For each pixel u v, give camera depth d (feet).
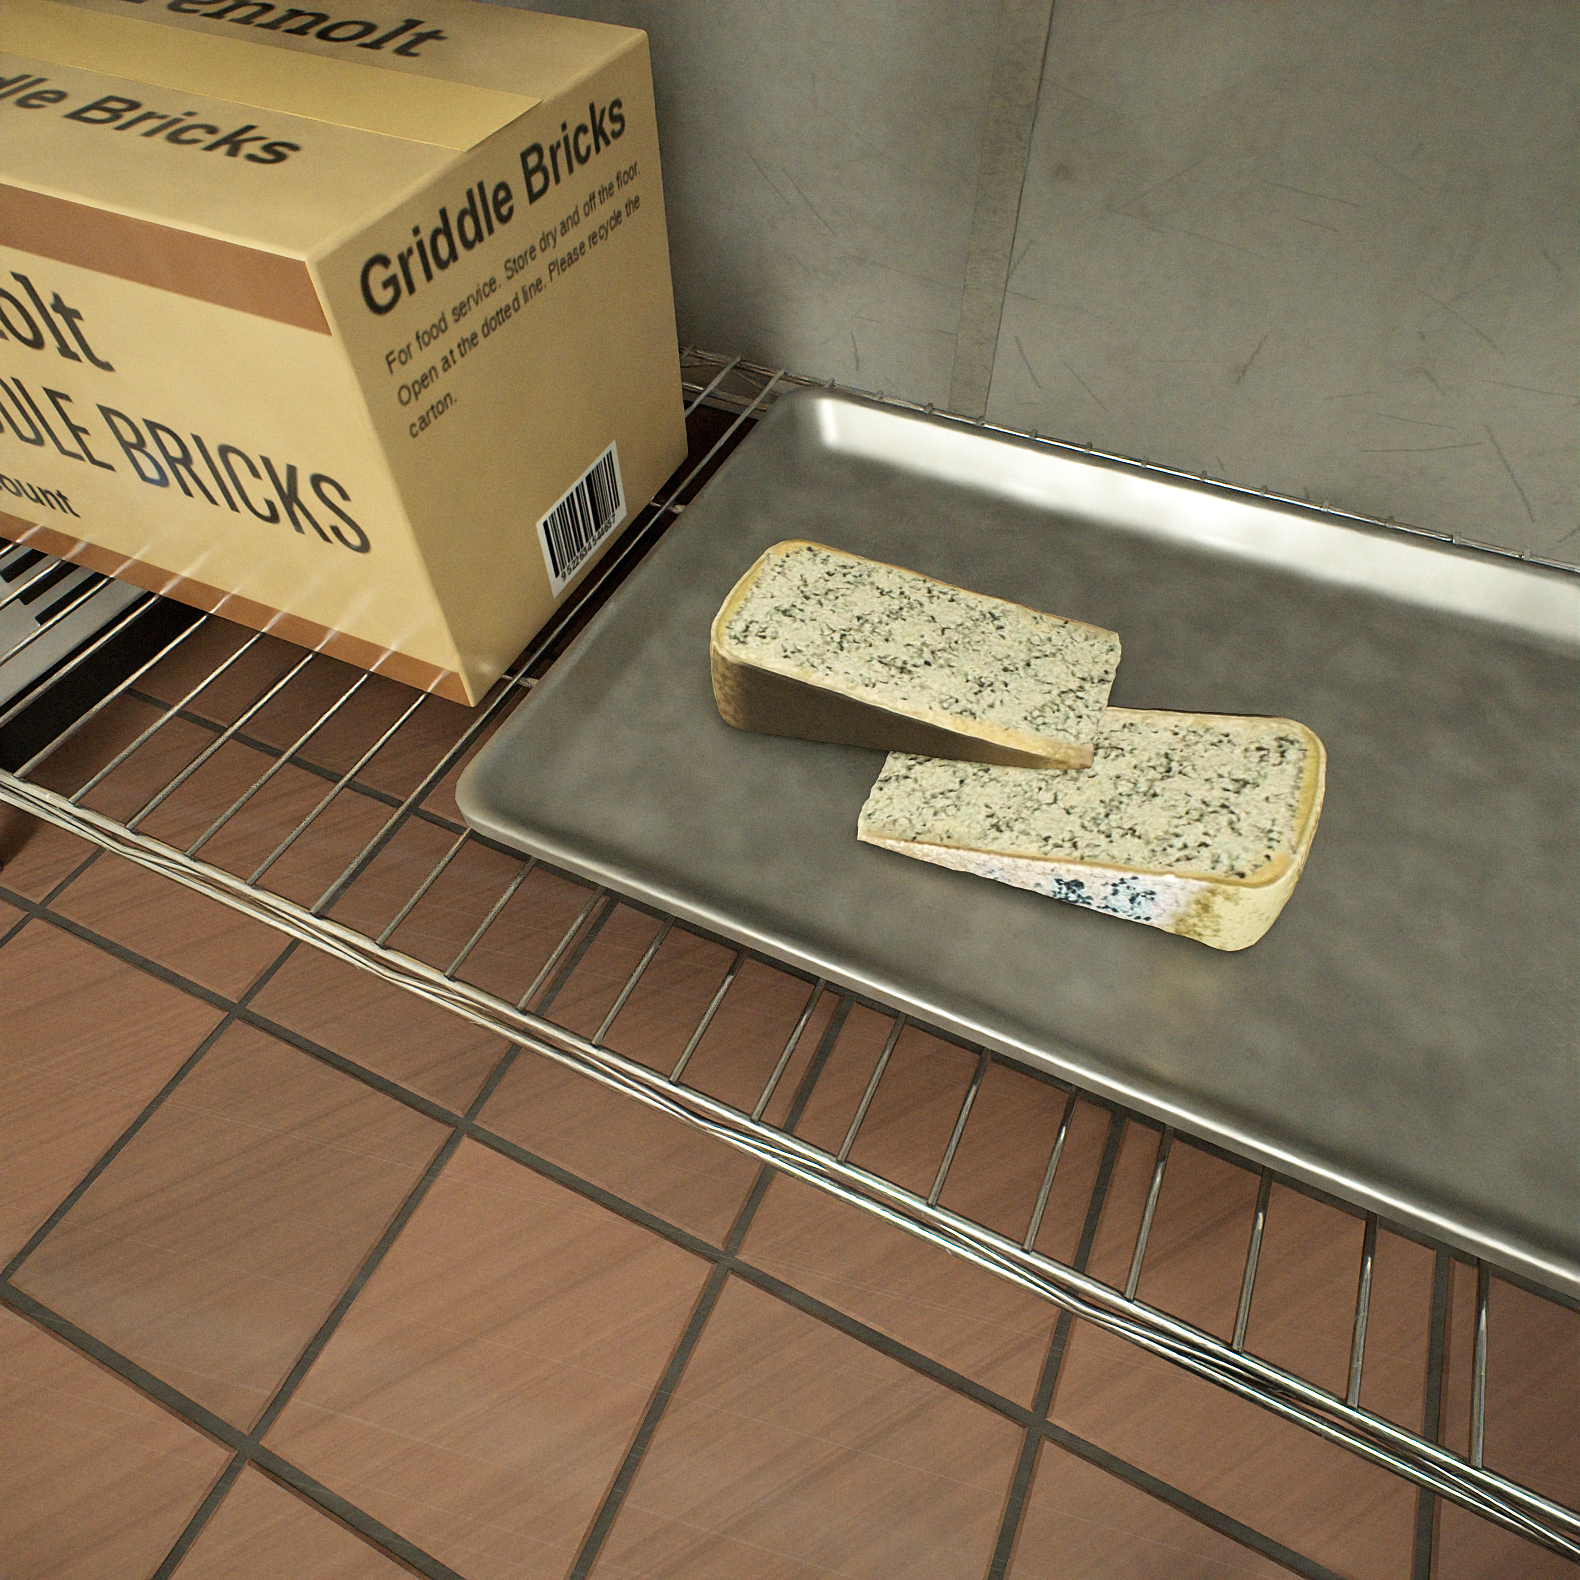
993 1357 1.588
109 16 1.410
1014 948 1.274
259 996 1.967
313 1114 1.827
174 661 2.513
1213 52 1.534
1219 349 1.828
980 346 2.001
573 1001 1.955
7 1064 1.891
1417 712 1.506
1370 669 1.559
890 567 1.510
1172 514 1.728
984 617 1.468
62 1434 1.543
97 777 1.457
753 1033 1.913
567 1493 1.489
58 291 1.208
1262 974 1.251
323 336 1.077
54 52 1.329
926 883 1.333
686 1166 1.766
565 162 1.316
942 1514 1.471
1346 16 1.445
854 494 1.831
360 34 1.377
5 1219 1.728
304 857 2.161
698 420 2.423
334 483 1.256
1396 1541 1.453
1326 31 1.465
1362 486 1.894
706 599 1.665
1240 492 1.693
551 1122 1.815
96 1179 1.766
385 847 2.175
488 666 1.520
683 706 1.525
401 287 1.131
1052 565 1.711
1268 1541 1.459
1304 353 1.774
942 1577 1.429
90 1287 1.662
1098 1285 1.058
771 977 1.982
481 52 1.338
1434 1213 1.006
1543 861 1.348
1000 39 1.626
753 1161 1.770
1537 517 1.806
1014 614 1.479
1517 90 1.426
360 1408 1.556
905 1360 1.593
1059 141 1.702
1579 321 1.581
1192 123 1.607
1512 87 1.426
